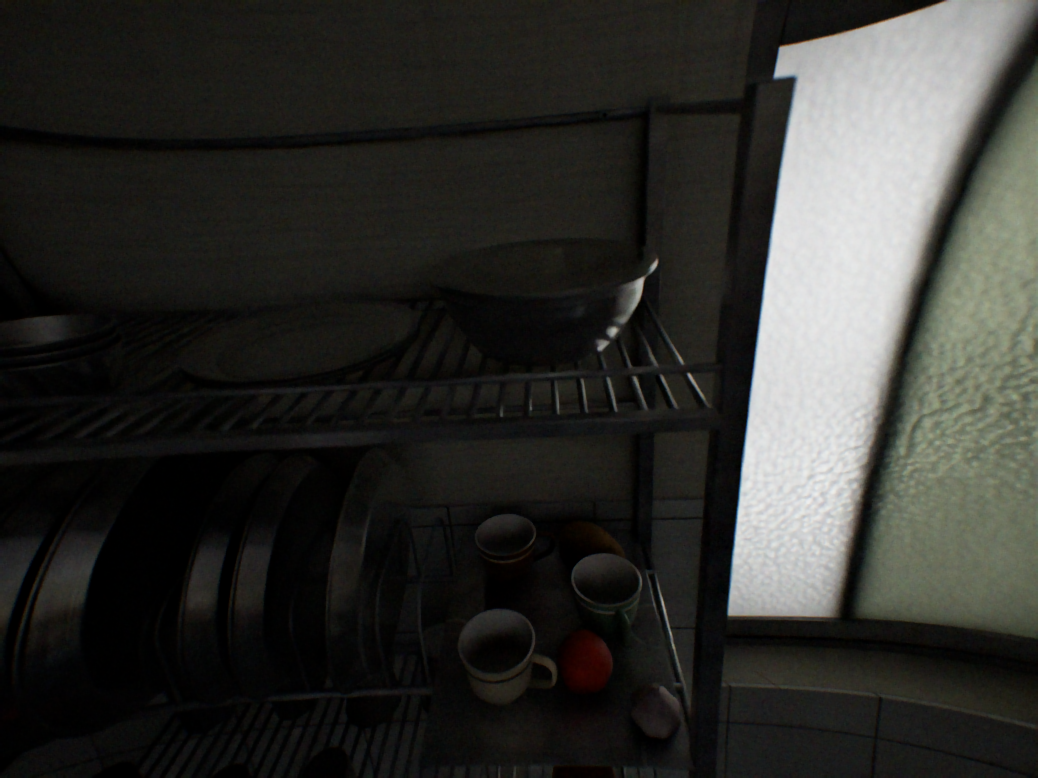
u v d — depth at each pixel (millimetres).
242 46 545
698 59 532
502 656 587
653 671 572
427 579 713
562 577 692
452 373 681
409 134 553
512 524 712
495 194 589
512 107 554
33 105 582
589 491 749
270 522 527
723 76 537
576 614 641
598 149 566
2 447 381
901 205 654
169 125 577
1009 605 890
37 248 639
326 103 560
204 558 512
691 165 570
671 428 351
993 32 596
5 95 581
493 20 525
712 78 537
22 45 564
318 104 561
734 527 382
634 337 651
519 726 532
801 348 731
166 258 635
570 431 355
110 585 509
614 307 400
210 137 579
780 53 596
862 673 902
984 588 881
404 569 690
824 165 638
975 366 734
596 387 681
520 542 717
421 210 599
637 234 600
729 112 325
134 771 659
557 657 555
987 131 626
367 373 450
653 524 760
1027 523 829
